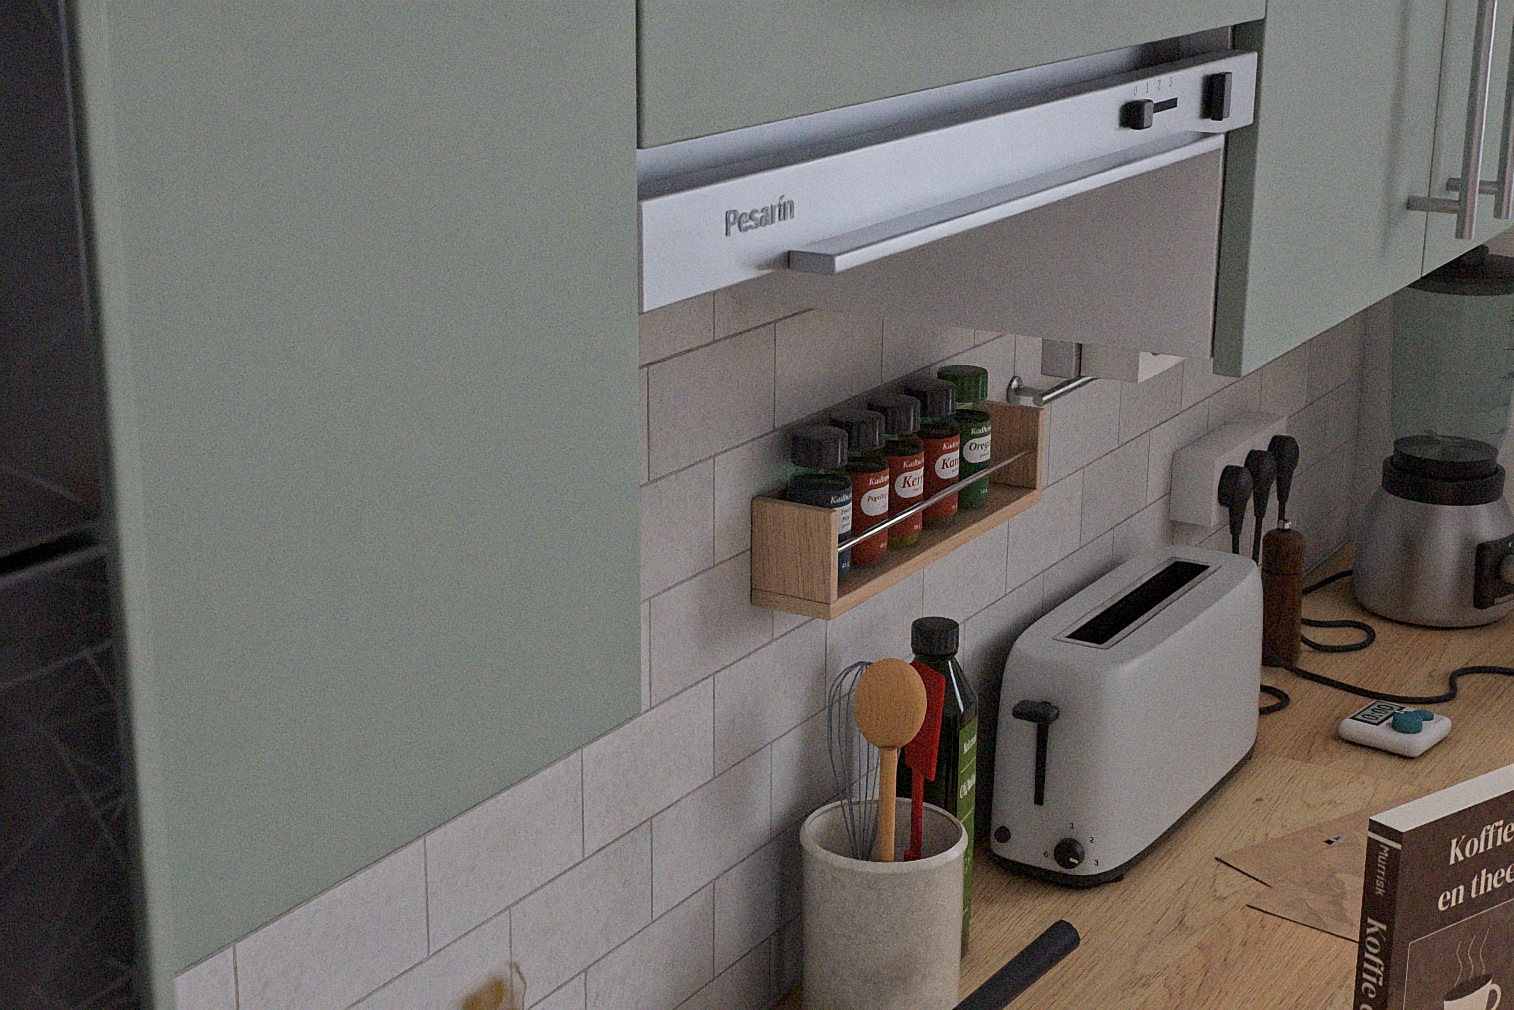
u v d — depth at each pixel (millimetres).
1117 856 1873
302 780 678
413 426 696
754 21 823
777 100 845
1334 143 1400
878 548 1610
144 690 294
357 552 683
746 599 1569
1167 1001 1700
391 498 692
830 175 891
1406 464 2469
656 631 1477
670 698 1505
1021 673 1855
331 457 666
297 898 684
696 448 1484
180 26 591
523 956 1406
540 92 724
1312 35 1335
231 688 646
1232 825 1993
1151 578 2044
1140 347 1351
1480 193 1618
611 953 1492
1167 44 1276
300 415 652
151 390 602
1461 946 1490
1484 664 2371
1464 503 2442
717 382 1493
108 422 283
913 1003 1602
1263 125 1289
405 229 679
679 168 882
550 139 732
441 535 716
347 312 663
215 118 607
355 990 1271
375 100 659
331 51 640
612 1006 1503
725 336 1493
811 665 1663
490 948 1375
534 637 767
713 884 1591
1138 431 2135
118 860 294
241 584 643
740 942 1637
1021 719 1822
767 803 1639
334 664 682
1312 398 2564
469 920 1352
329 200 649
